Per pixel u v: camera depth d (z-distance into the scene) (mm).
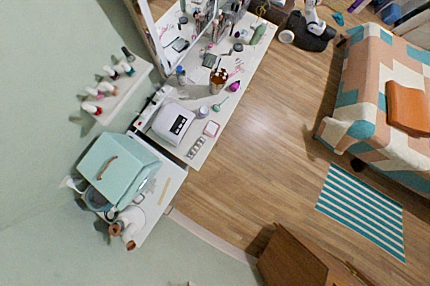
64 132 444
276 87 1708
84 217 627
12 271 319
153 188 712
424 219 1173
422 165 852
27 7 219
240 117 1590
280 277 743
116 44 463
